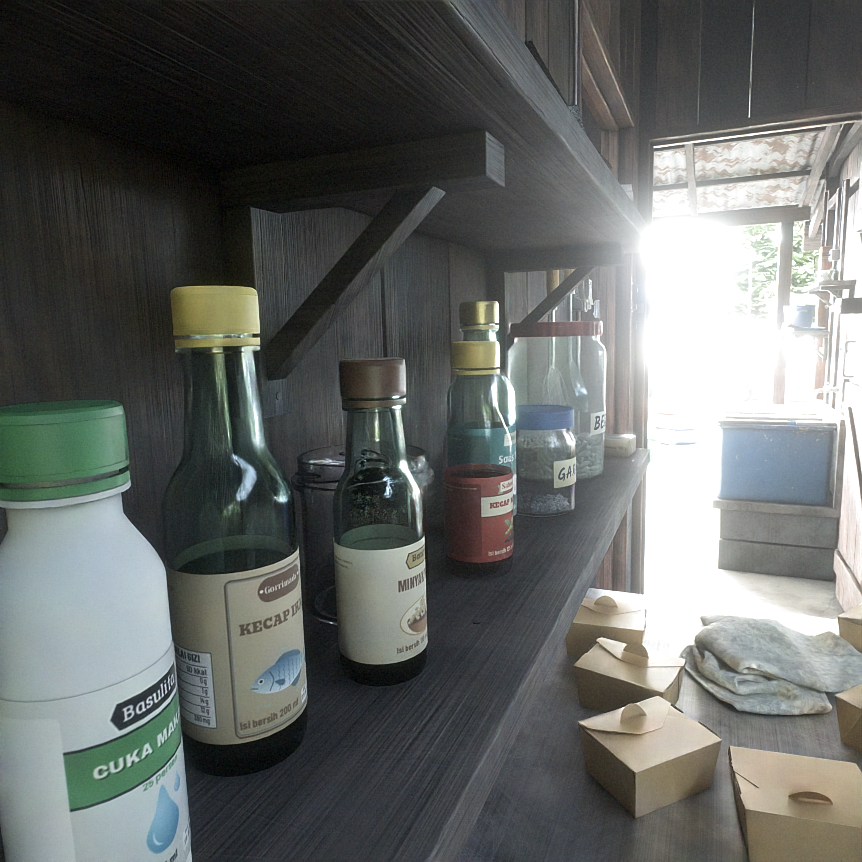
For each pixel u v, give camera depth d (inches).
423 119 12.13
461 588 16.93
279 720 9.87
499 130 12.91
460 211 21.45
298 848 8.47
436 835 8.63
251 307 9.47
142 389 13.72
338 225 20.53
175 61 9.32
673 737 30.36
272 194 14.86
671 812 29.09
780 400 199.68
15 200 11.11
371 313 22.69
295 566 10.09
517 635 14.23
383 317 23.62
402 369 11.87
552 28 44.85
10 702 6.22
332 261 20.28
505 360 34.09
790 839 25.56
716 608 49.96
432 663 13.12
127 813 6.68
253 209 15.28
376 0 7.76
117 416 6.72
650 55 91.00
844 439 128.42
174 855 7.23
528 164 15.61
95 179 12.52
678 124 90.88
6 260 11.01
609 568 95.36
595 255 31.52
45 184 11.60
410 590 12.06
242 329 9.31
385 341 23.76
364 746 10.53
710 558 149.47
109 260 12.87
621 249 31.09
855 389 112.08
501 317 33.81
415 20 8.28
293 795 9.45
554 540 20.59
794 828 25.39
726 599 126.88
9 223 11.03
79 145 12.18
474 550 17.09
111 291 12.94
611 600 44.82
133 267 13.40
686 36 88.94
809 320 176.60
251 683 9.54
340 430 21.06
